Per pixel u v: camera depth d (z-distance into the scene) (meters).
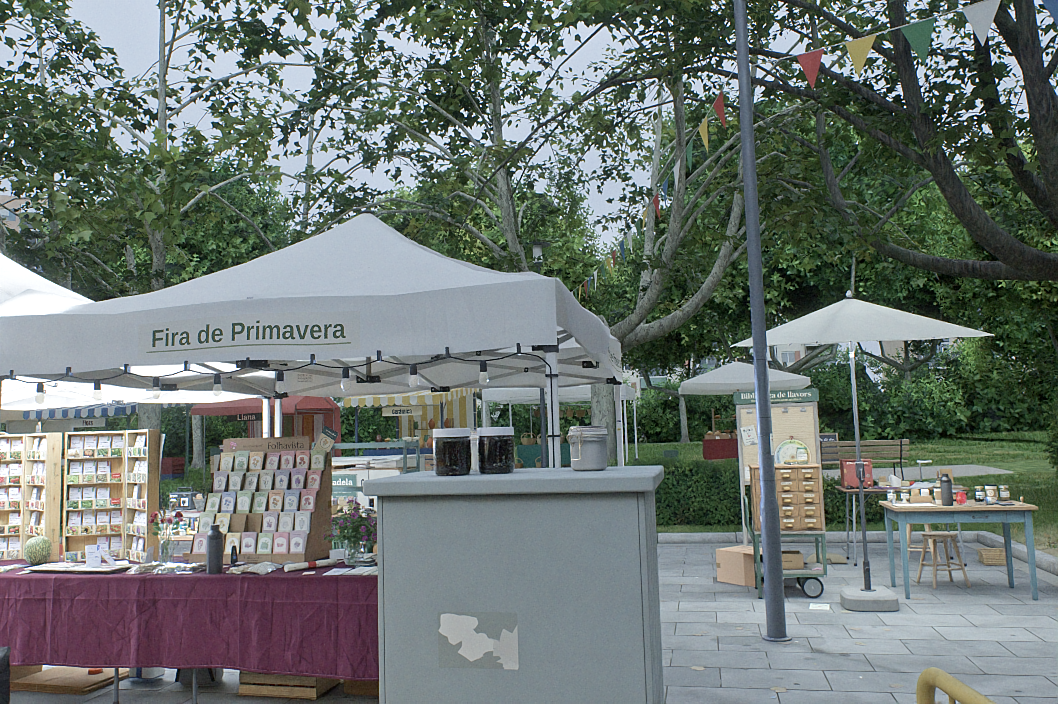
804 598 7.088
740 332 27.612
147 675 5.177
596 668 1.462
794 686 4.719
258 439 5.455
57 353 4.271
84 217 12.309
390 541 1.559
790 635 5.861
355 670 4.325
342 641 4.366
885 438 35.054
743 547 8.095
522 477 1.502
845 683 4.745
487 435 1.642
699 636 5.912
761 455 5.878
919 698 1.581
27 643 4.722
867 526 10.772
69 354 4.264
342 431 36.907
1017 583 7.443
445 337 3.853
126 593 4.651
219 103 10.728
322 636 4.395
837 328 6.248
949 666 5.009
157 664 4.585
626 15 9.764
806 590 7.099
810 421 9.120
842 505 11.015
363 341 3.938
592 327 4.821
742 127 6.119
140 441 5.417
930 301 40.986
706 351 49.846
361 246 5.145
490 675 1.498
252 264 5.125
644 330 13.507
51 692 5.032
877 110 9.769
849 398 33.936
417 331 3.893
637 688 1.444
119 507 5.418
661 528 11.287
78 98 12.627
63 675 5.253
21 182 9.675
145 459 5.387
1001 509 6.805
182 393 7.506
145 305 4.442
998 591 7.128
